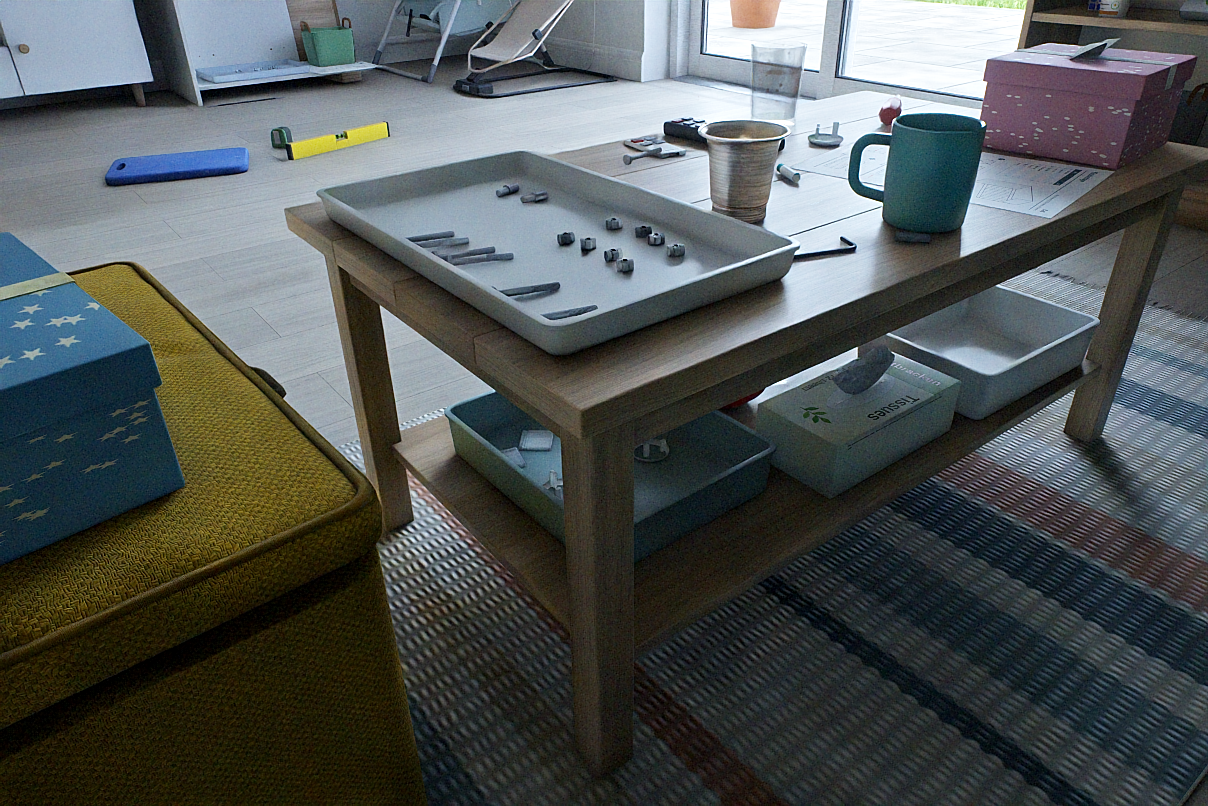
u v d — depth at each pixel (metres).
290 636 0.500
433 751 0.797
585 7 4.009
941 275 0.732
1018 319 1.230
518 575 0.833
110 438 0.455
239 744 0.505
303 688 0.521
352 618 0.526
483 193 0.920
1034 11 2.152
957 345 1.224
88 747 0.442
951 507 1.104
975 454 1.209
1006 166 0.988
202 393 0.593
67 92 3.654
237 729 0.500
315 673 0.523
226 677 0.481
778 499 0.922
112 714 0.443
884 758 0.783
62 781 0.439
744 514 0.900
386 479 1.044
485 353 0.613
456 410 0.991
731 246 0.753
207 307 1.720
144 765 0.468
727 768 0.776
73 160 2.779
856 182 0.816
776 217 0.845
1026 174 0.958
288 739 0.529
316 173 2.589
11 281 0.526
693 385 0.586
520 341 0.613
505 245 0.777
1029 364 1.061
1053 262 1.853
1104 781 0.758
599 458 0.593
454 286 0.671
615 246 0.770
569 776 0.772
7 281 0.526
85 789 0.450
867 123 1.197
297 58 4.008
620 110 3.312
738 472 0.877
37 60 3.226
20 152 2.886
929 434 1.004
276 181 2.519
